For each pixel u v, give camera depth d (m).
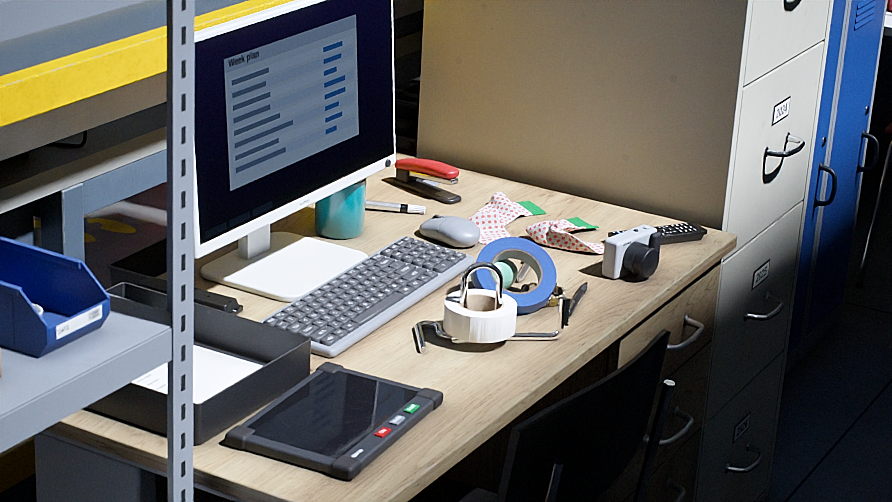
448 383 2.531
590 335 2.709
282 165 2.757
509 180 3.337
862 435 4.112
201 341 2.603
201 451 2.307
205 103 2.566
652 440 2.583
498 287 2.641
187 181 2.070
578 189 3.309
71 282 2.099
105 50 2.713
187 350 2.147
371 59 2.927
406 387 2.472
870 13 4.270
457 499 2.820
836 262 4.515
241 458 2.296
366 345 2.633
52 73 2.606
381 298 2.745
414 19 3.726
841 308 4.655
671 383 2.547
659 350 2.528
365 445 2.310
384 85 2.975
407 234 3.055
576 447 2.381
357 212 3.007
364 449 2.300
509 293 2.756
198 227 2.601
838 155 4.317
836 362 4.475
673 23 3.120
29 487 3.063
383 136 2.998
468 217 3.146
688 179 3.192
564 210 3.205
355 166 2.938
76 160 2.888
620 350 2.837
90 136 3.000
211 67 2.565
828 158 4.251
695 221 3.209
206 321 2.588
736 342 3.402
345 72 2.867
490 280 2.763
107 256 4.856
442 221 3.022
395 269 2.855
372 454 2.297
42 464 2.468
